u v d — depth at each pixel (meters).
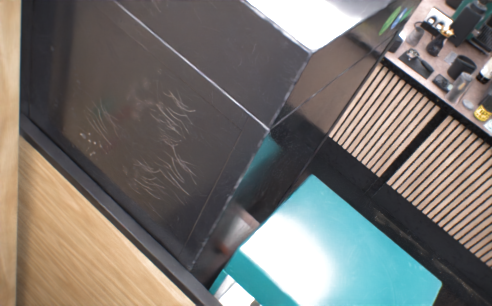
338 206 1.158
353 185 3.267
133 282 1.165
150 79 0.835
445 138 2.755
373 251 1.107
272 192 1.272
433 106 2.709
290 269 0.992
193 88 0.780
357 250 1.091
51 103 1.066
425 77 2.691
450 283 3.011
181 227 0.992
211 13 0.688
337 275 1.026
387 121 2.904
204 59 0.737
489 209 2.785
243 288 1.034
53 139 1.136
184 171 0.899
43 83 1.047
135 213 1.074
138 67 0.839
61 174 1.121
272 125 0.725
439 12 3.002
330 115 1.162
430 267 3.037
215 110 0.777
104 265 1.216
